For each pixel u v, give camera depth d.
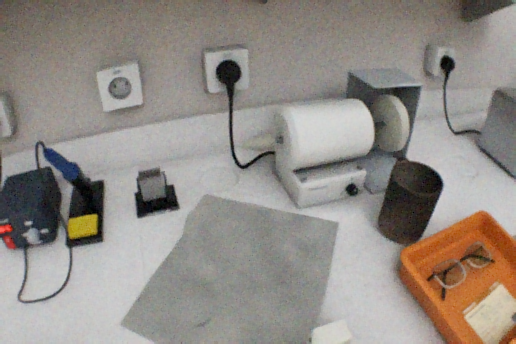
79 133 0.545
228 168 0.601
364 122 0.474
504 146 0.574
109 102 0.494
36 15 0.398
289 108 0.469
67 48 0.453
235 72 0.511
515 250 0.367
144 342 0.323
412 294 0.371
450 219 0.480
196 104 0.592
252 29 0.542
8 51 0.408
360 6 0.569
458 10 0.630
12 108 0.463
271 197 0.536
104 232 0.464
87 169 0.576
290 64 0.603
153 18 0.479
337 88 0.664
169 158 0.622
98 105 0.530
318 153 0.465
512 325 0.293
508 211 0.483
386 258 0.425
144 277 0.402
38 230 0.411
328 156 0.476
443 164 0.610
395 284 0.388
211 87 0.539
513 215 0.473
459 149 0.660
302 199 0.497
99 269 0.406
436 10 0.616
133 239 0.456
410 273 0.357
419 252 0.394
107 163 0.584
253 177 0.579
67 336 0.312
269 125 0.649
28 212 0.390
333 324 0.326
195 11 0.494
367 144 0.486
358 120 0.472
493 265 0.385
